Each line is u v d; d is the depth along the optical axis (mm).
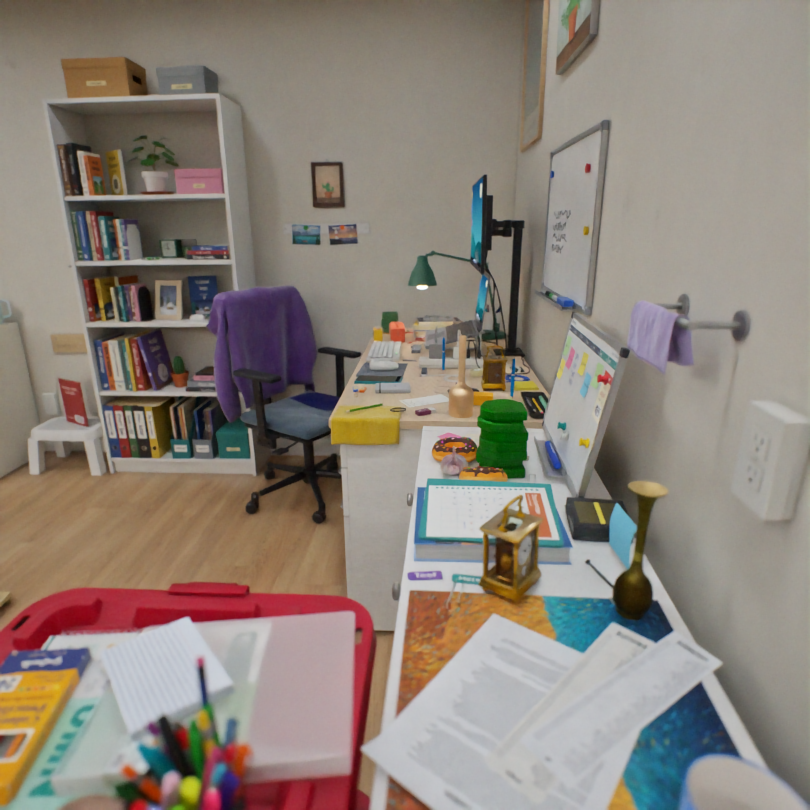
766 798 416
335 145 2646
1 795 483
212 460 2887
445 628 731
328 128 2623
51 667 618
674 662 668
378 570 1701
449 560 877
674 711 601
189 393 2777
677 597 891
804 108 590
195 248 2606
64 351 3028
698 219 832
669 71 934
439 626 734
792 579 606
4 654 663
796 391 604
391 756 548
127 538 2323
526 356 2337
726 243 752
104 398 2848
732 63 735
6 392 2912
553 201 1783
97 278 2690
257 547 2257
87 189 2513
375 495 1619
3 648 671
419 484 1139
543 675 652
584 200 1419
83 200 2525
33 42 2560
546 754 552
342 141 2639
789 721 605
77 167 2505
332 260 2819
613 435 1217
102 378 2804
